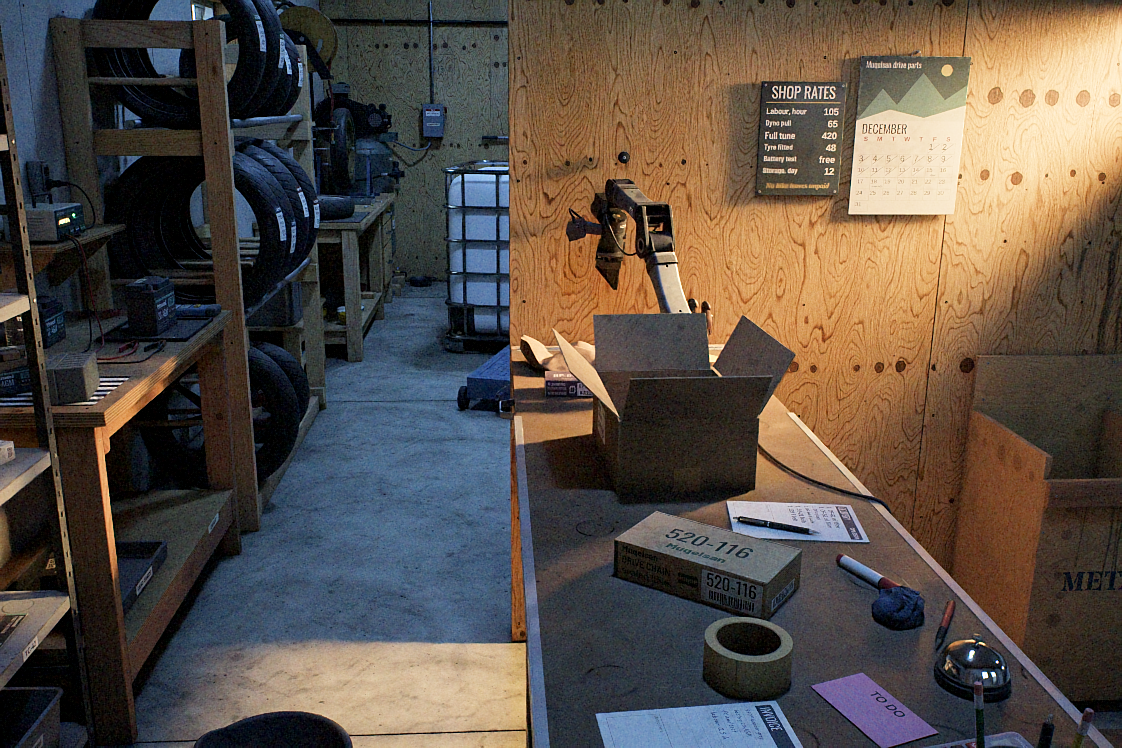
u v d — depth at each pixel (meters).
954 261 2.810
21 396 2.414
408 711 2.696
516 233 2.712
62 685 2.534
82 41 3.342
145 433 3.921
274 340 5.943
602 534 1.578
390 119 8.254
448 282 6.537
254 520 3.799
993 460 2.789
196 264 4.029
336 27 8.457
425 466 4.500
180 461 3.964
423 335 7.003
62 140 3.389
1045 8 2.644
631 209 2.428
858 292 2.816
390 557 3.602
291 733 2.279
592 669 1.203
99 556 2.408
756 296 2.801
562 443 1.996
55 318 2.936
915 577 1.442
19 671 2.418
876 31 2.632
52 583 2.603
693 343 2.055
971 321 2.860
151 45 3.370
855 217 2.759
